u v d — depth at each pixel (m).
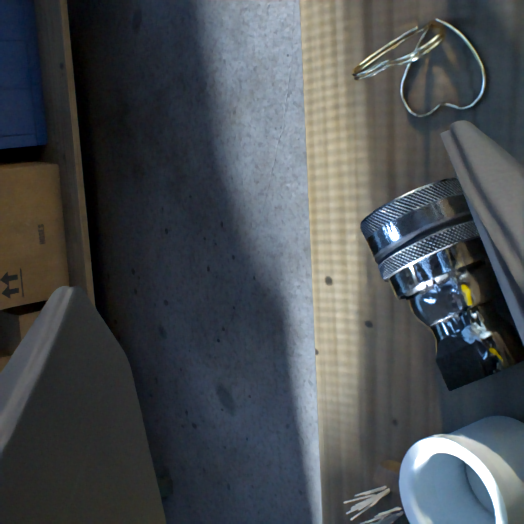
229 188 2.013
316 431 1.919
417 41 0.446
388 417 0.508
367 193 0.491
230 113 1.965
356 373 0.522
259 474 2.110
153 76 2.175
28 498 0.073
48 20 2.121
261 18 1.832
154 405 2.440
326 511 0.565
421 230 0.402
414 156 0.460
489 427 0.428
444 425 0.476
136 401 0.098
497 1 0.407
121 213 2.404
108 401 0.092
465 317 0.404
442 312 0.406
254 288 2.004
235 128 1.960
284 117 1.829
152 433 2.475
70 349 0.088
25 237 2.171
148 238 2.319
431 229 0.402
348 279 0.514
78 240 2.191
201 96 2.037
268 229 1.930
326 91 0.502
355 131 0.490
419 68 0.448
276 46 1.811
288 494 2.035
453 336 0.406
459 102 0.433
